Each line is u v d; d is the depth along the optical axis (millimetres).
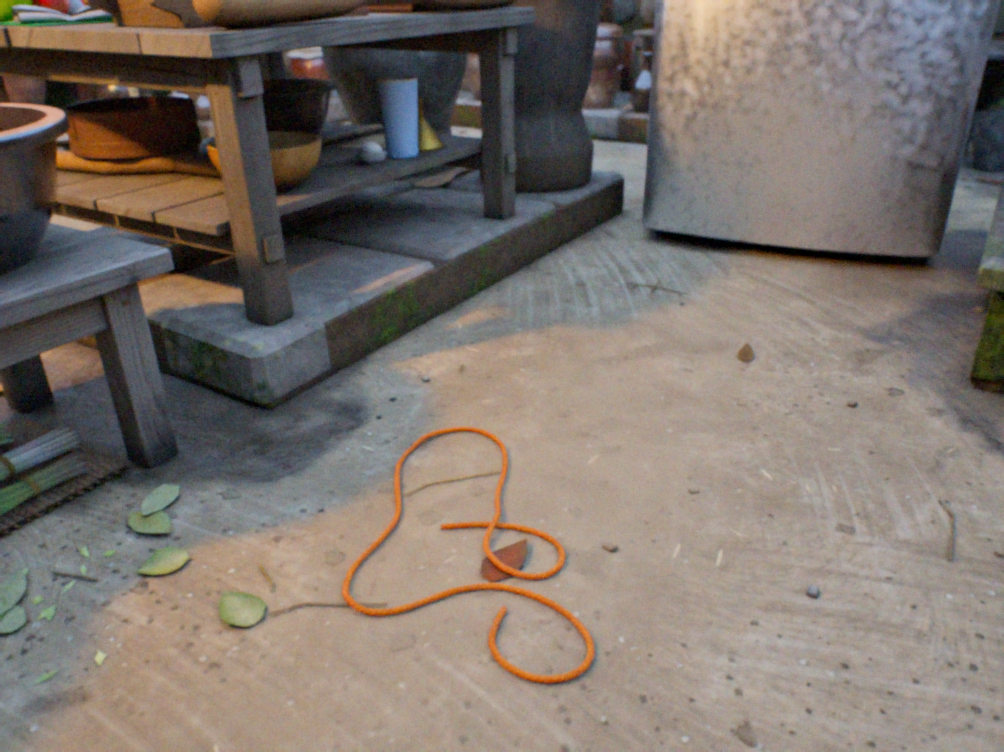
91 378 1498
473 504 1124
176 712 814
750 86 1893
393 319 1609
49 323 1043
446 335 1651
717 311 1745
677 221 2120
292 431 1312
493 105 1864
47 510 1121
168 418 1222
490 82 1845
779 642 884
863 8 1735
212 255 1795
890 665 853
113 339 1119
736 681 837
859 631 897
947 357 1522
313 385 1458
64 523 1100
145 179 1644
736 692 824
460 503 1126
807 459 1213
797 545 1033
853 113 1829
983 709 800
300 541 1056
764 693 822
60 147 2929
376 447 1264
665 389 1423
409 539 1056
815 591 948
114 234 1921
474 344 1609
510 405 1379
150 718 808
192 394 1434
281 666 865
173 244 1842
